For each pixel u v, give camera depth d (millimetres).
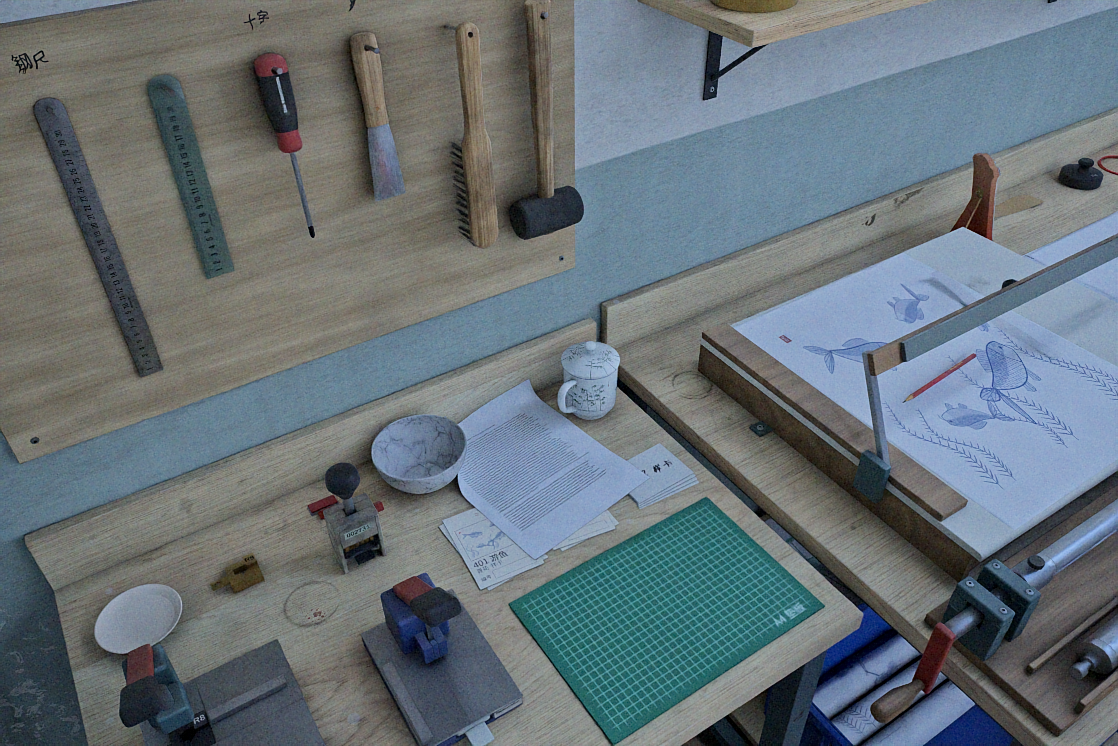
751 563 1127
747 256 1514
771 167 1459
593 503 1212
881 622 1729
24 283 906
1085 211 1789
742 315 1524
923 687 987
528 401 1382
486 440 1317
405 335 1230
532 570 1127
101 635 1043
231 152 949
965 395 1250
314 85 959
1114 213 1763
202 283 1010
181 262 984
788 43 1330
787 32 1015
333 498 1223
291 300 1085
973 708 1648
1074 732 926
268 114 926
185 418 1110
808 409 1214
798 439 1248
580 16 1111
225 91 912
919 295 1447
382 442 1245
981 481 1119
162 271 977
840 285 1474
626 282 1417
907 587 1073
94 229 912
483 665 994
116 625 1062
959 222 1673
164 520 1148
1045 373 1285
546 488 1235
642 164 1300
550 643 1039
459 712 950
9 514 1049
